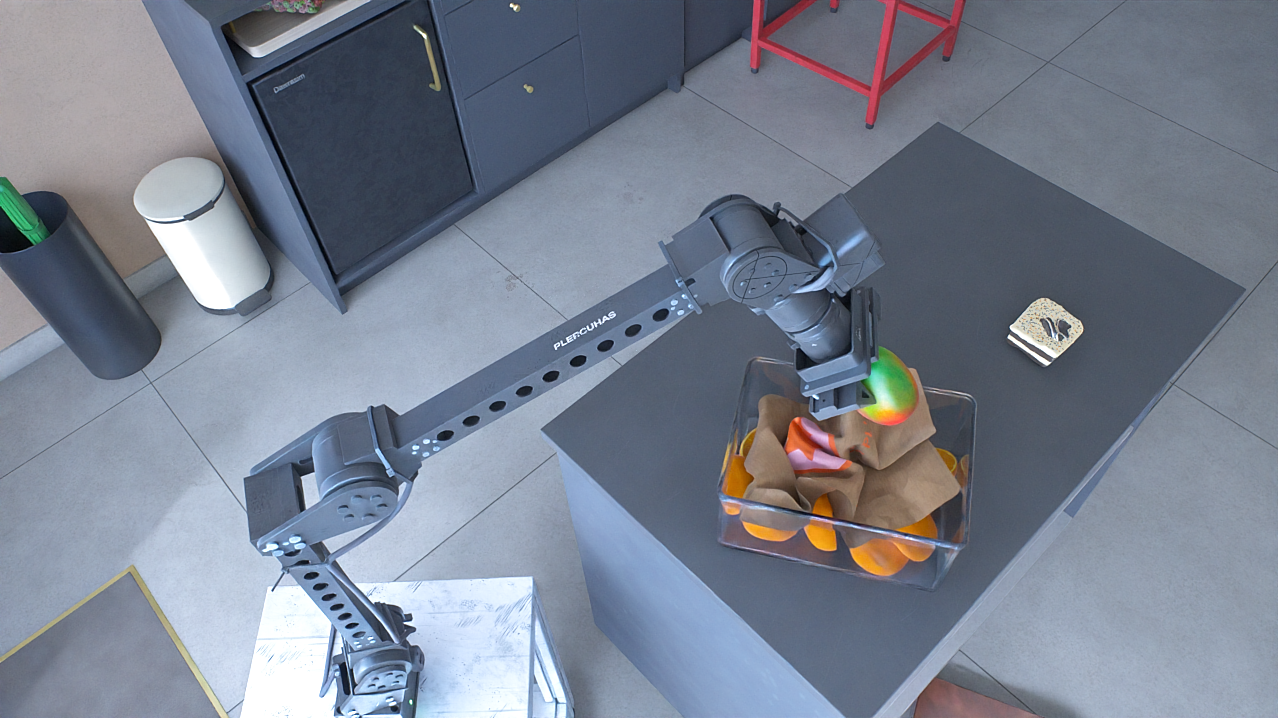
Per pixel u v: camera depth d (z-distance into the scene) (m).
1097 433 1.207
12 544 2.106
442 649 1.273
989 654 1.832
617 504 1.192
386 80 2.133
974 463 1.191
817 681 1.037
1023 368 1.276
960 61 2.976
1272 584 1.880
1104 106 2.807
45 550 2.092
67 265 2.087
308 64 1.969
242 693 1.870
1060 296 1.349
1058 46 2.998
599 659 1.873
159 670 1.903
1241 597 1.868
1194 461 2.062
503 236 2.613
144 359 2.385
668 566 1.224
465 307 2.461
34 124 2.101
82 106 2.153
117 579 2.034
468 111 2.361
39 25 1.989
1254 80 2.846
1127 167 2.641
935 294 1.364
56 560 2.075
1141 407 1.227
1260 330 2.269
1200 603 1.866
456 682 1.245
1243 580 1.889
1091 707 1.758
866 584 1.102
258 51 1.896
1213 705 1.745
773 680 1.168
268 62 1.899
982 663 1.822
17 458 2.250
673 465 1.216
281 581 2.015
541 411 2.247
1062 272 1.376
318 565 0.886
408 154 2.308
